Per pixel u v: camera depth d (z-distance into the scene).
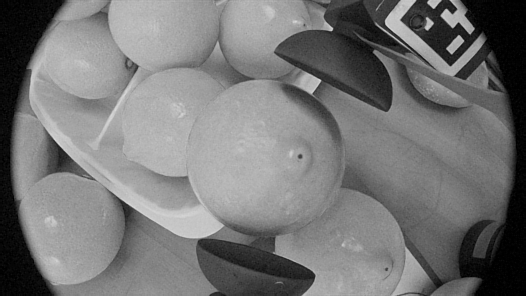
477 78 0.158
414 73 0.165
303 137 0.061
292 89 0.071
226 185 0.063
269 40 0.122
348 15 0.053
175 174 0.117
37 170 0.120
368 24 0.055
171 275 0.140
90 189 0.110
